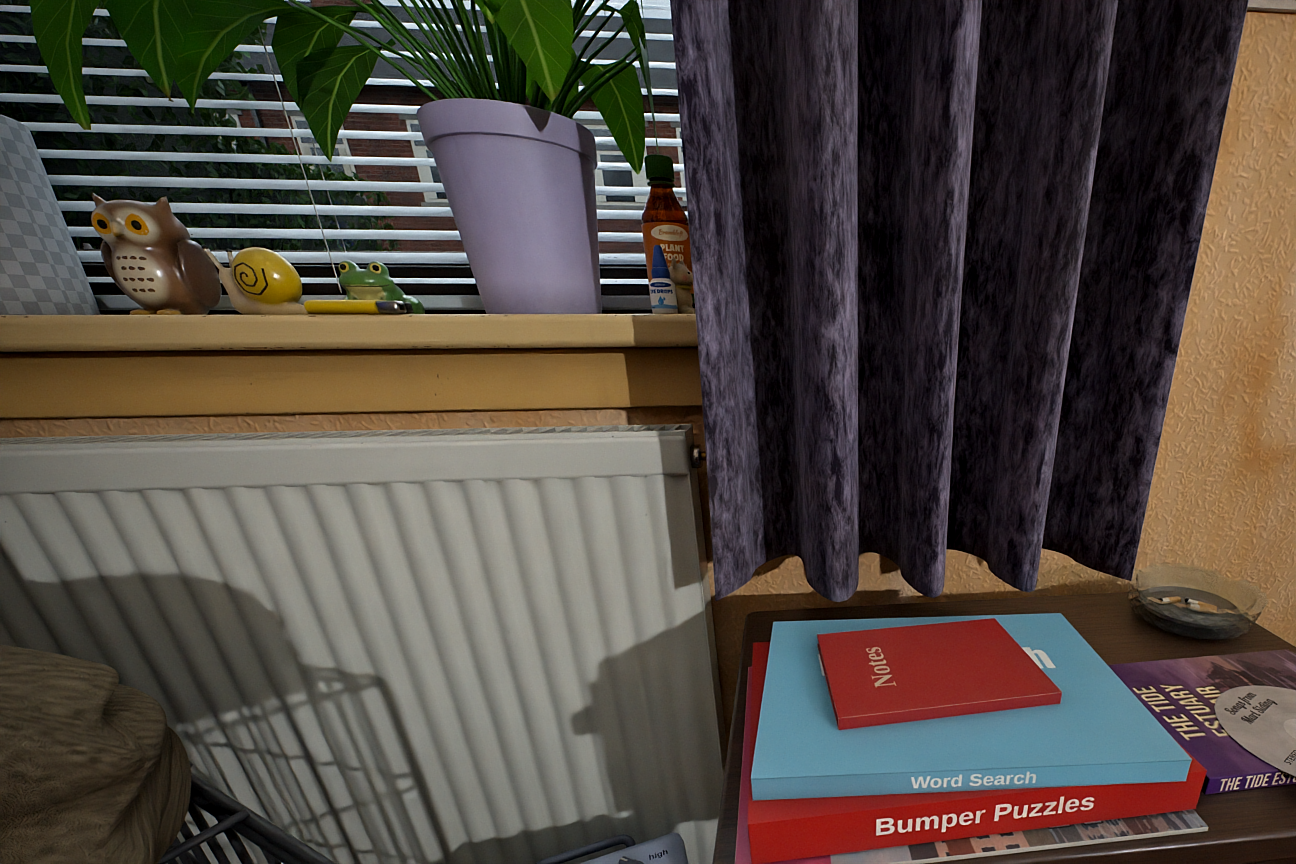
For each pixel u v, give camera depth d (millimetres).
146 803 217
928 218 391
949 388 419
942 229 381
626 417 573
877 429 533
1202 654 524
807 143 365
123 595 513
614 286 690
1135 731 344
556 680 593
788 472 551
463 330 488
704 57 358
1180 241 419
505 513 528
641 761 643
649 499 536
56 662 230
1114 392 488
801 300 416
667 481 527
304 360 511
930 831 321
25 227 507
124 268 506
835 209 369
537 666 590
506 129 464
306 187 580
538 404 546
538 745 620
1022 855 322
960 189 371
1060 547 582
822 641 430
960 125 356
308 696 576
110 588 510
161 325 464
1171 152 410
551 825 671
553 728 621
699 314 396
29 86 1536
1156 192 424
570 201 514
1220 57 375
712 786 675
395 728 600
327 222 2513
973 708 359
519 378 536
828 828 309
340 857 651
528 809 651
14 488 470
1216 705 427
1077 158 375
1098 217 477
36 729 193
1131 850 327
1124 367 475
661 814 683
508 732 610
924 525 465
